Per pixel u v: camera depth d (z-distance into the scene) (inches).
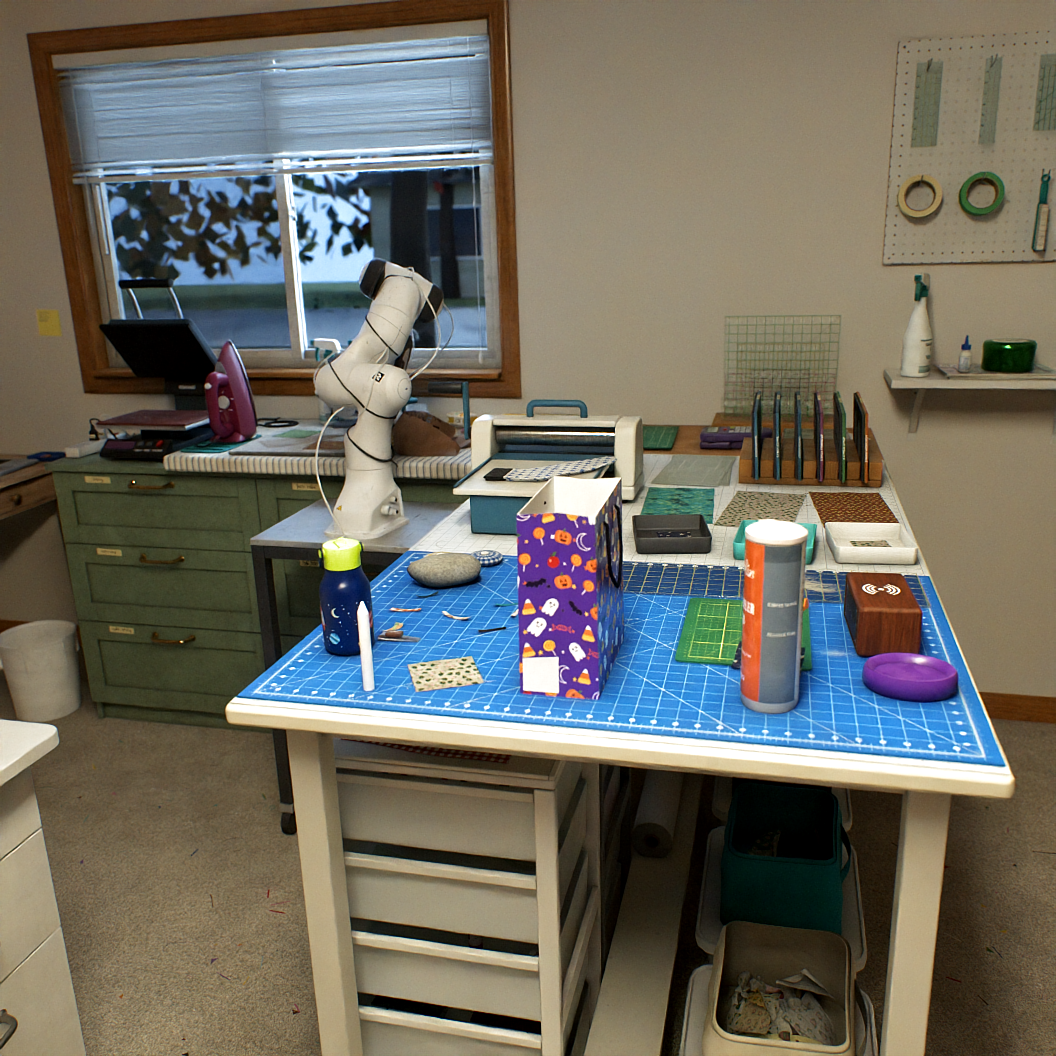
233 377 114.44
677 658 52.06
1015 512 113.43
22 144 129.74
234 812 105.48
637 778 109.67
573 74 111.25
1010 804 102.74
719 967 61.93
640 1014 66.22
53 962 65.24
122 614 120.77
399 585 64.64
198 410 127.04
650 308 116.60
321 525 95.82
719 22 106.28
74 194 130.77
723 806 90.00
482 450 84.84
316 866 53.34
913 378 104.42
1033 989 78.03
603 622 48.56
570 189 114.89
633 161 112.37
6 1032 59.41
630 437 81.65
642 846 82.66
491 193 119.41
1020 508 113.18
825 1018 62.41
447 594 62.75
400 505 96.00
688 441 109.57
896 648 51.15
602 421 82.68
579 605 47.14
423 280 99.01
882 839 97.53
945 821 44.06
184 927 87.98
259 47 118.77
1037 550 114.05
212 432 124.55
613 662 51.95
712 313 115.09
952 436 112.69
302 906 90.26
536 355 121.48
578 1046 66.44
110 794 109.68
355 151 120.21
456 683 50.15
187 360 121.10
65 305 135.08
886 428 114.15
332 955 54.88
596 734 44.94
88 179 129.15
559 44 110.70
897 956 46.56
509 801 53.80
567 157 113.95
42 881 63.91
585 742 44.63
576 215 115.57
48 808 107.32
